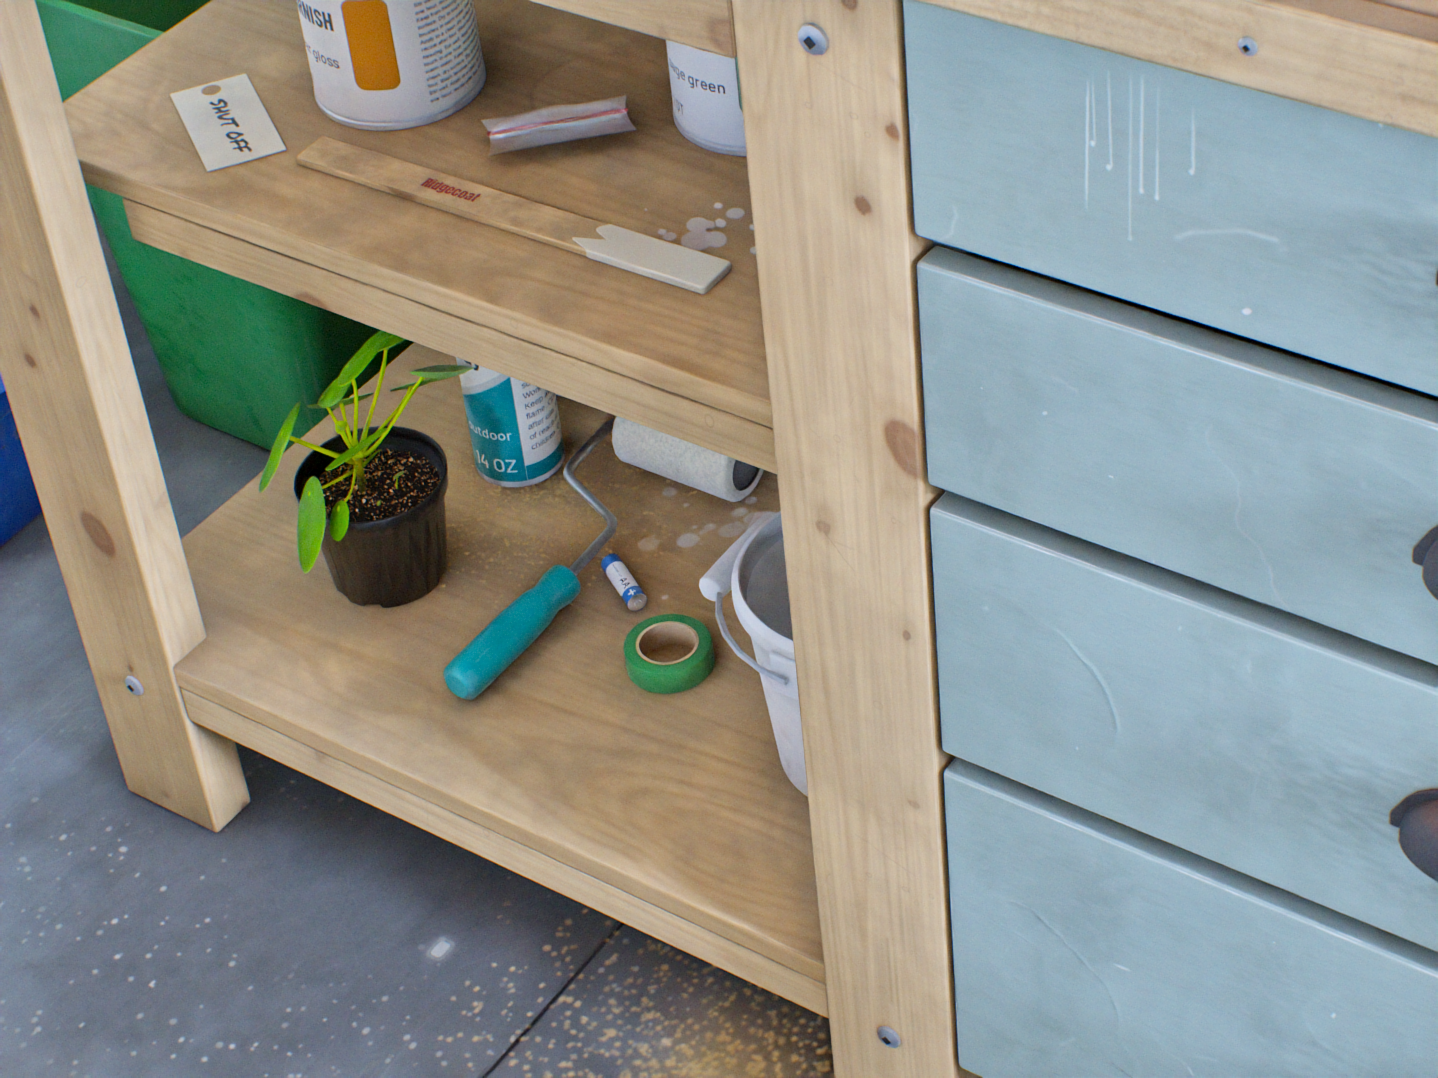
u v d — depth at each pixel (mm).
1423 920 1381
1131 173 1217
